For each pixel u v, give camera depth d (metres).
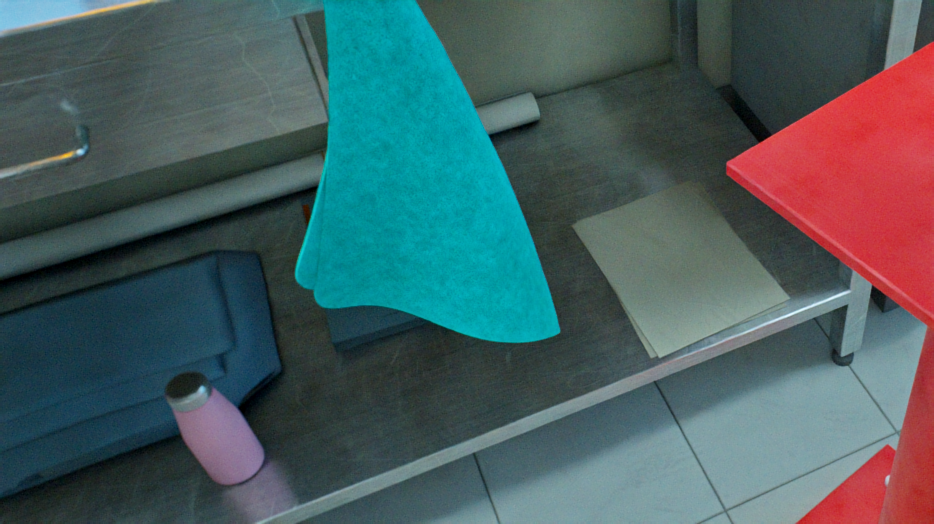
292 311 1.402
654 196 1.583
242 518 1.174
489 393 1.309
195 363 1.313
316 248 0.609
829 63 1.555
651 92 1.783
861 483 1.436
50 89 0.719
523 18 1.676
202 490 1.199
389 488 1.427
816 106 1.647
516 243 0.672
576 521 1.397
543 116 1.728
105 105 0.746
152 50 0.735
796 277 1.469
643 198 1.579
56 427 1.236
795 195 0.642
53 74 0.713
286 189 1.543
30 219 1.502
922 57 0.756
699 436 1.501
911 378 1.587
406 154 0.593
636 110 1.745
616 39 1.797
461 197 0.624
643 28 1.810
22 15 0.687
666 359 1.355
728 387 1.567
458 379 1.324
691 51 1.810
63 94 0.726
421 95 0.574
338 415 1.279
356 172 0.590
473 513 1.402
